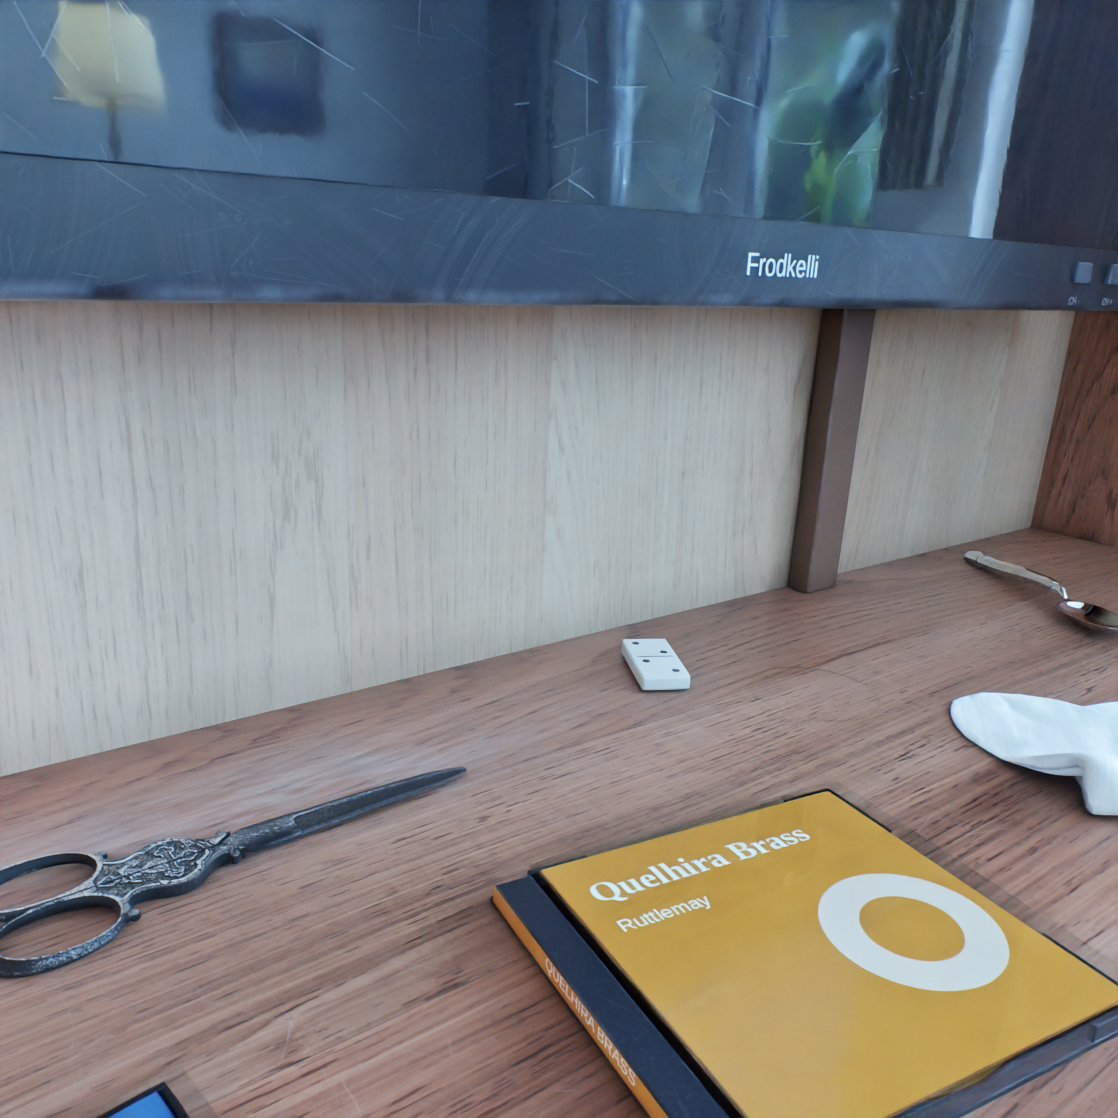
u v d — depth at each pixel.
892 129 0.412
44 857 0.313
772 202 0.382
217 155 0.256
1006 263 0.493
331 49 0.266
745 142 0.365
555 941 0.279
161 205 0.252
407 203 0.292
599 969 0.268
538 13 0.299
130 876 0.305
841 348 0.567
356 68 0.271
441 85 0.287
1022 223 0.490
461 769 0.380
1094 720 0.444
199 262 0.261
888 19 0.392
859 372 0.583
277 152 0.265
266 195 0.267
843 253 0.416
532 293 0.328
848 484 0.608
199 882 0.307
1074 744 0.419
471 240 0.308
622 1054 0.240
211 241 0.262
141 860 0.314
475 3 0.286
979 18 0.425
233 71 0.252
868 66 0.392
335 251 0.283
